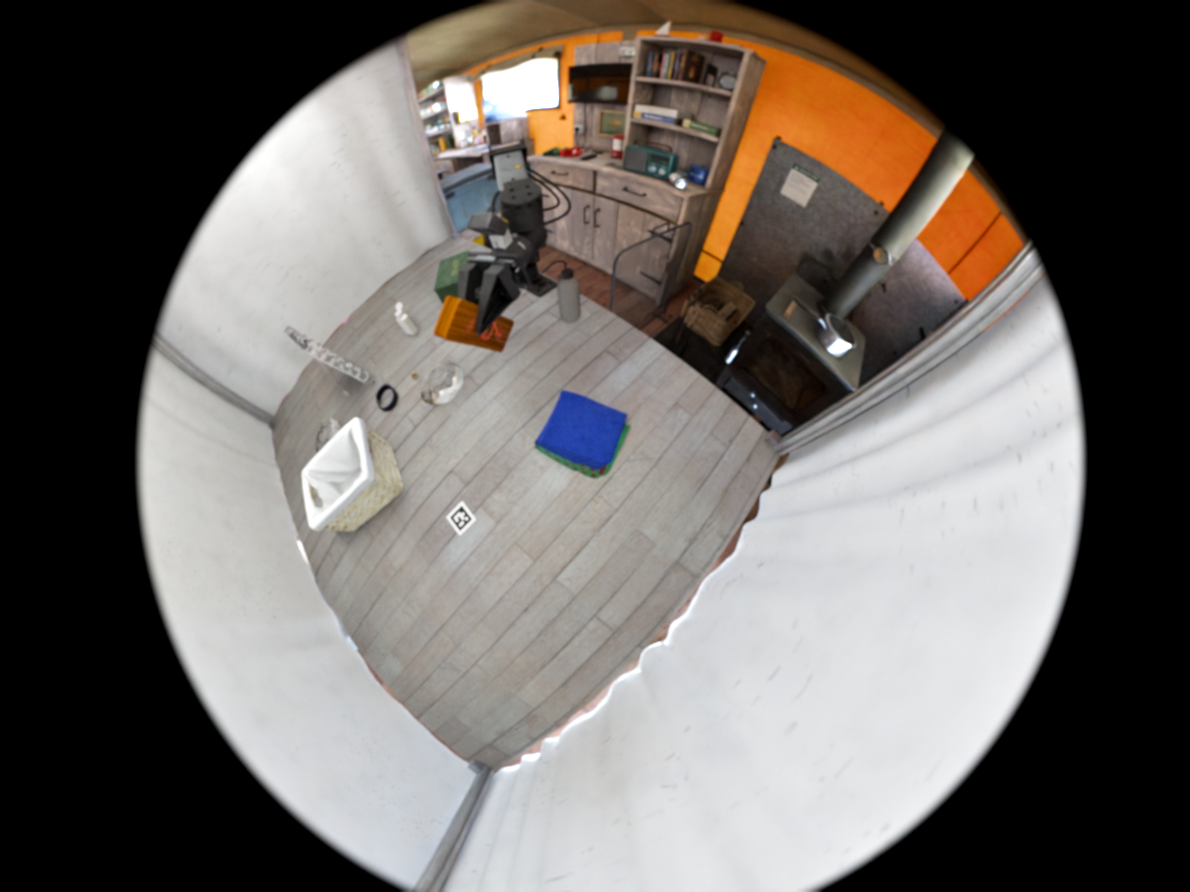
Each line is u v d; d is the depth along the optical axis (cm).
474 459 54.7
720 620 36.4
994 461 6.5
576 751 29.8
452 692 39.9
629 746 23.7
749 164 78.1
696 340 160.5
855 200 50.9
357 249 49.6
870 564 18.6
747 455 58.9
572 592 49.0
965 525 8.7
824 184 56.0
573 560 50.7
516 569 49.4
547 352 62.9
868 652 11.6
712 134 60.6
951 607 6.5
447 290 62.9
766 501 53.4
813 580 25.2
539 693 42.2
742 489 56.6
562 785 21.9
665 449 58.0
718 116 54.1
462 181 98.7
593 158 100.4
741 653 26.6
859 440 32.2
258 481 35.8
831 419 40.4
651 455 57.4
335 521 39.0
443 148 126.1
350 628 40.1
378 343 62.3
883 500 20.9
